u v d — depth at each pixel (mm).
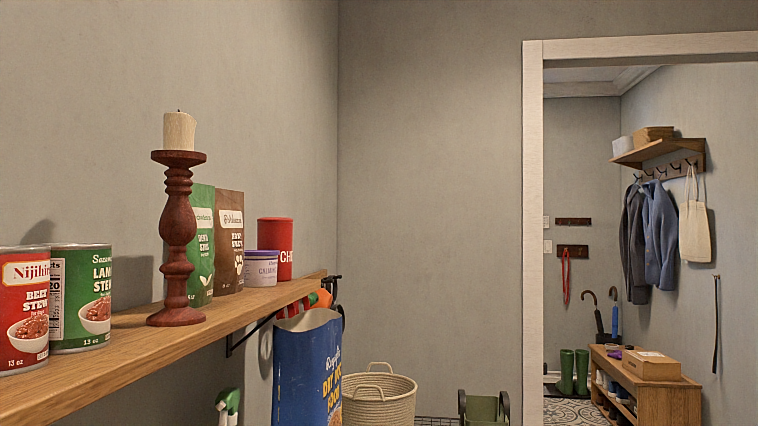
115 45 770
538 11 2251
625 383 3232
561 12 2237
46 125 637
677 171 3318
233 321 736
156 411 882
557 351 4466
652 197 3454
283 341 1029
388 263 2316
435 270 2286
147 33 852
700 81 3059
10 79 584
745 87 2601
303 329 1250
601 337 4167
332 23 2252
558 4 2240
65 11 668
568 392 4103
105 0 747
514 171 2248
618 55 2182
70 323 519
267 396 1435
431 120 2305
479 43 2284
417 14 2327
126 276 798
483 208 2263
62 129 663
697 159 3056
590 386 4389
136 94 822
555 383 4425
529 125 2227
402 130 2323
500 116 2263
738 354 2657
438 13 2313
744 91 2609
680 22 2168
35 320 461
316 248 1981
